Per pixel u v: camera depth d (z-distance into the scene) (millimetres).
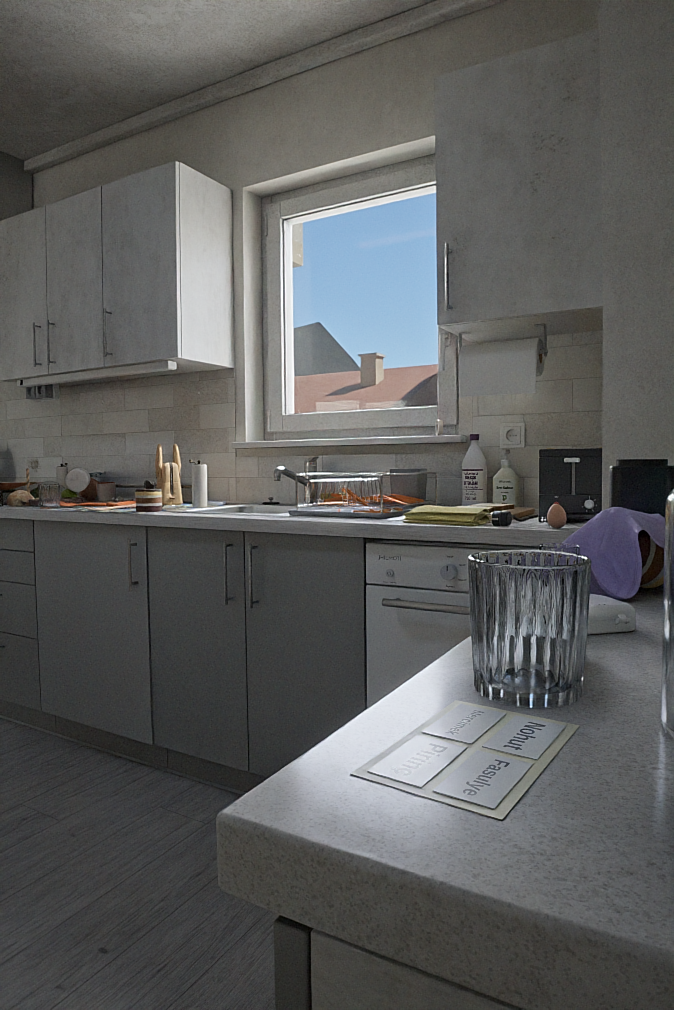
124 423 3018
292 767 331
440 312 1892
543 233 1736
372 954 252
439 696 431
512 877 239
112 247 2553
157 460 2687
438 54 2190
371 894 249
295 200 2620
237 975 1327
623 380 1364
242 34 2306
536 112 1726
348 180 2521
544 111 1716
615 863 245
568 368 2028
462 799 295
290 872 268
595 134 1656
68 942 1419
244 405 2675
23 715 2654
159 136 2841
